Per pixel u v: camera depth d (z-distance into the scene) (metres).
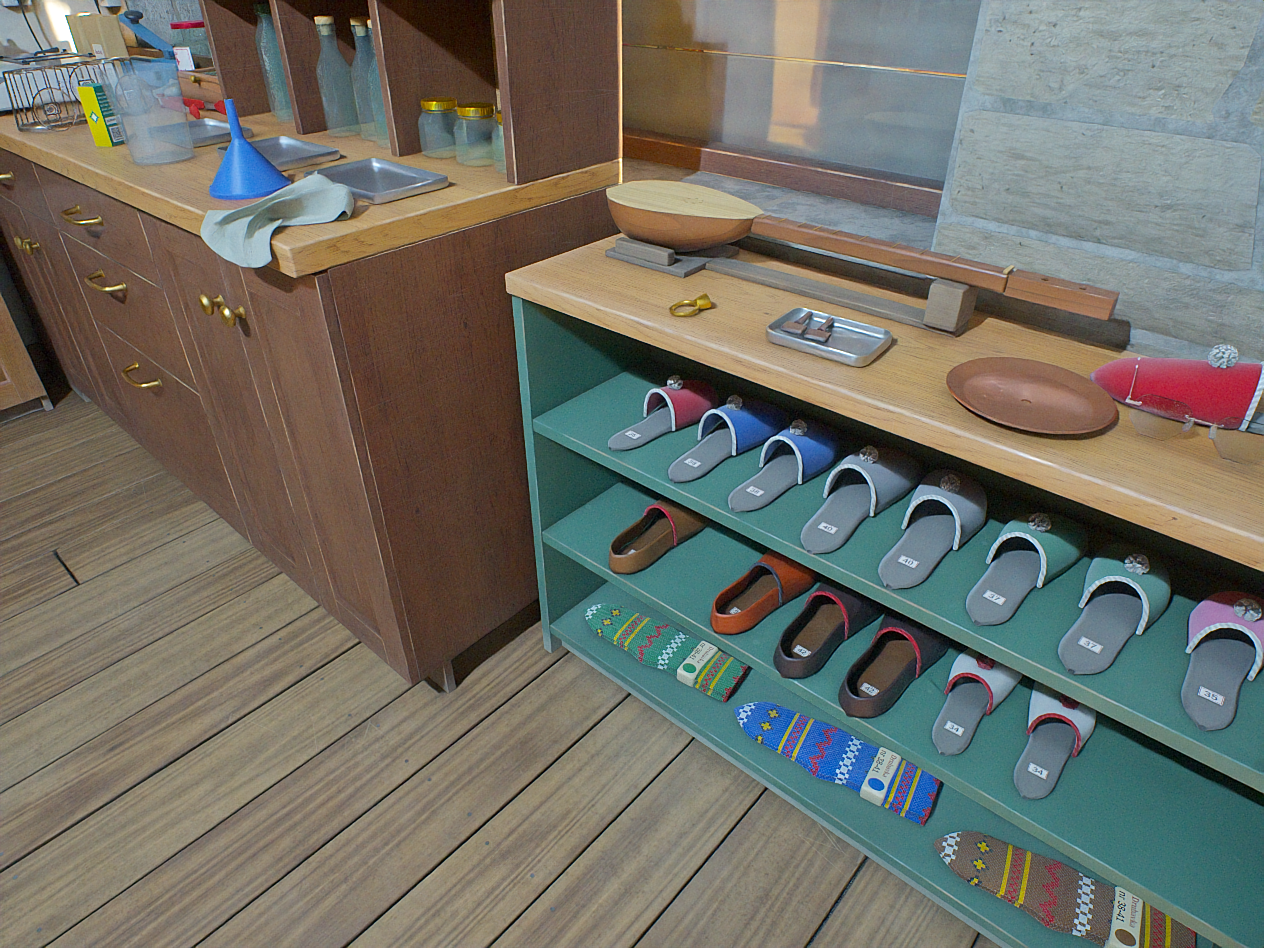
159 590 1.721
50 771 1.336
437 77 1.308
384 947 1.100
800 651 1.138
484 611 1.467
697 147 1.518
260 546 1.680
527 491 1.430
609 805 1.286
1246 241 0.784
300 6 1.396
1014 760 0.990
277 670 1.529
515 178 1.142
